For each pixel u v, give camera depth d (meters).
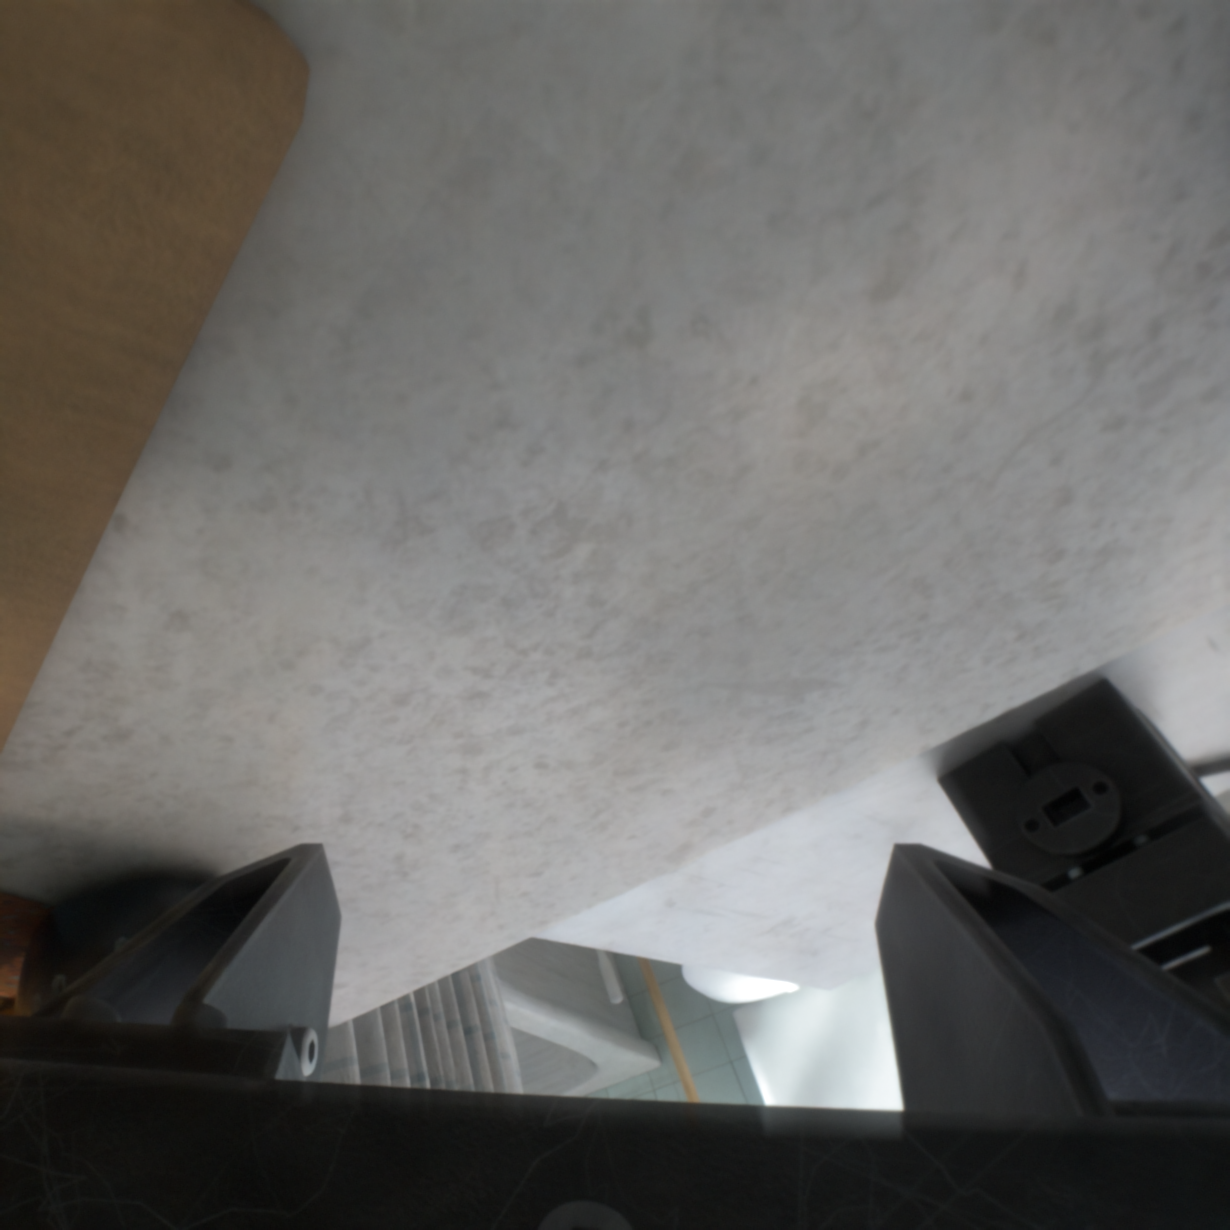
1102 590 0.187
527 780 0.203
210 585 0.143
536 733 0.190
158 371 0.109
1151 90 0.107
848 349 0.129
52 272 0.097
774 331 0.125
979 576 0.176
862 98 0.102
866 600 0.175
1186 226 0.122
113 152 0.089
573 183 0.105
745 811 0.234
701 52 0.096
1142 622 0.200
